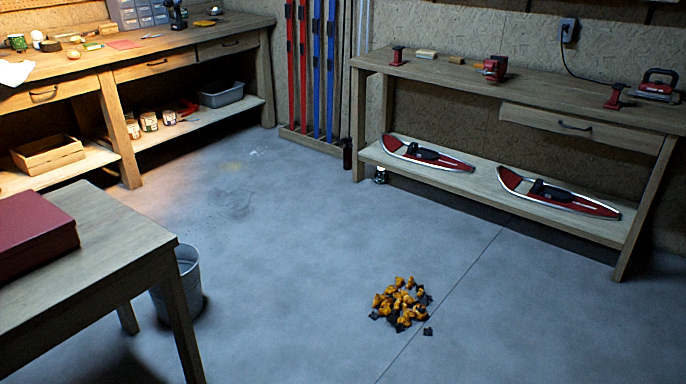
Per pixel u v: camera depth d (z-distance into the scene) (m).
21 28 2.877
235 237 2.676
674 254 2.516
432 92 3.017
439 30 2.813
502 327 2.087
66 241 1.373
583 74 2.424
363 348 1.992
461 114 2.953
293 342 2.023
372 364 1.923
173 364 1.933
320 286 2.321
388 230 2.721
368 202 2.983
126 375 1.891
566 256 2.507
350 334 2.058
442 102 3.002
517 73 2.497
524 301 2.223
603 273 2.390
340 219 2.822
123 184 3.207
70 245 1.386
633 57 2.260
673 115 1.974
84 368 1.924
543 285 2.316
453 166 2.862
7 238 1.291
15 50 2.770
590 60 2.378
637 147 2.019
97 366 1.931
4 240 1.283
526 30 2.507
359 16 3.125
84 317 1.296
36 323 1.191
